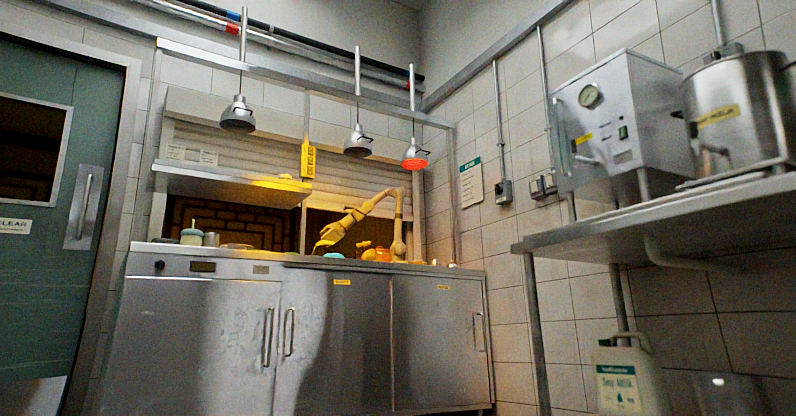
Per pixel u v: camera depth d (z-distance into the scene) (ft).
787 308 5.406
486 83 10.189
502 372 8.694
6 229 7.730
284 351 7.095
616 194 6.532
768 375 5.483
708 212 4.315
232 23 10.267
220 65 8.414
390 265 8.276
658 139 5.806
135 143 8.713
